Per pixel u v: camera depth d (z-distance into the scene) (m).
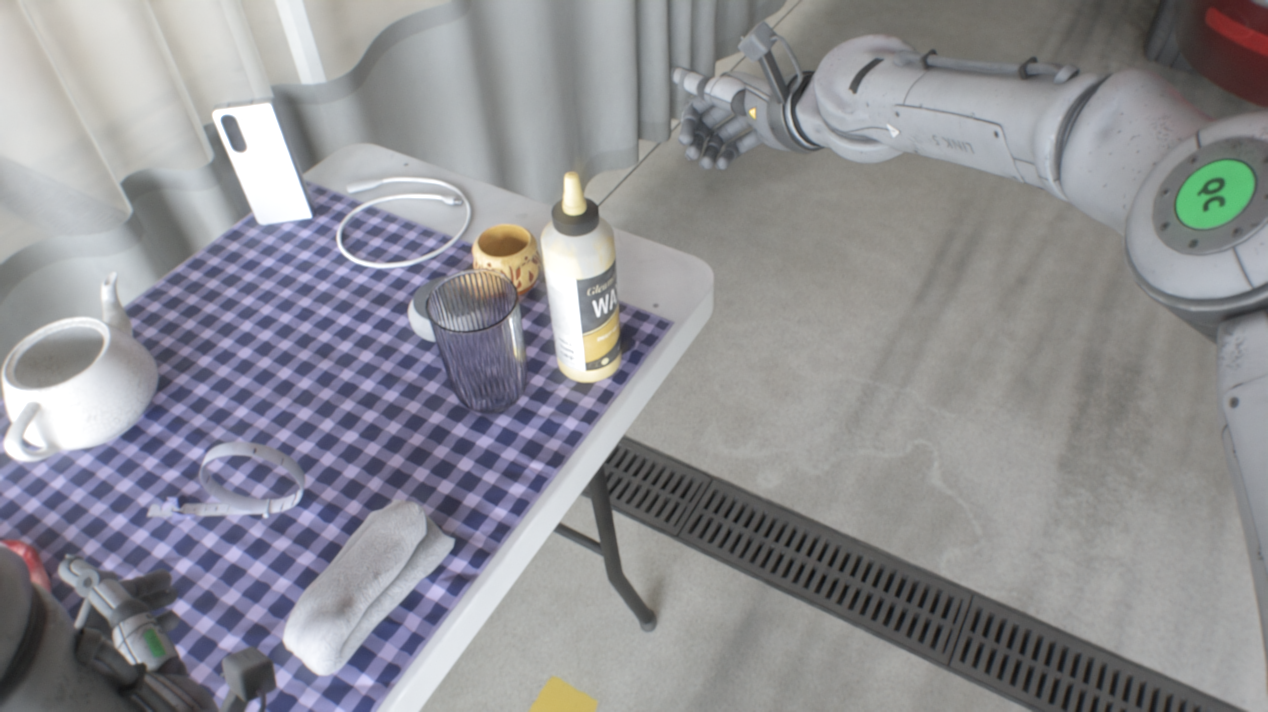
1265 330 0.330
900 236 2.137
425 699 0.679
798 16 2.935
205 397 0.845
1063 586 1.491
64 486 0.776
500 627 1.466
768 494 1.635
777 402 1.787
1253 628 1.428
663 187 2.293
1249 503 0.317
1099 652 1.410
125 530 0.743
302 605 0.651
